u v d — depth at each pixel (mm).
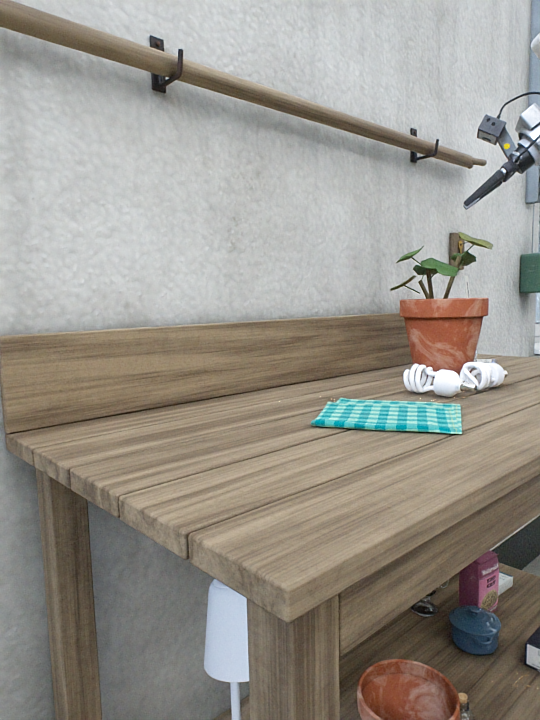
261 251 1011
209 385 916
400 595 448
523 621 1235
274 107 953
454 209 1475
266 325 995
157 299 868
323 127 1101
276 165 1021
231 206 955
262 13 972
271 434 669
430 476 500
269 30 986
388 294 1295
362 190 1200
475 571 1227
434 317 1053
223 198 942
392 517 409
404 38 1265
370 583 417
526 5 1681
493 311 1678
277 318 1051
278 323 1016
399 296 1327
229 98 936
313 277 1112
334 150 1128
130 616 876
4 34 689
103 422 760
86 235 781
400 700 902
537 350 1911
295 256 1073
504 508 577
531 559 2031
